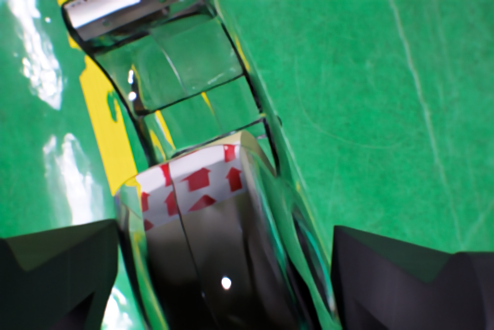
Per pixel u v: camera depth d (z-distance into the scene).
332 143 1.238
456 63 1.136
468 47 1.124
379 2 1.160
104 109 1.391
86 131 1.418
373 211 1.236
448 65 1.141
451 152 1.167
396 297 0.141
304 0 1.204
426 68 1.154
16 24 1.427
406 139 1.190
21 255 0.139
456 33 1.127
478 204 1.168
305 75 1.230
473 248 1.186
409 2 1.143
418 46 1.152
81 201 1.458
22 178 1.501
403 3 1.147
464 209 1.178
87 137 1.420
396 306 0.141
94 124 1.407
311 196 1.272
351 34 1.187
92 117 1.405
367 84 1.195
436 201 1.192
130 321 1.474
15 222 1.532
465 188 1.171
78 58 1.390
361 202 1.241
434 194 1.191
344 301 0.173
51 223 1.497
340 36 1.195
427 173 1.188
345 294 0.172
